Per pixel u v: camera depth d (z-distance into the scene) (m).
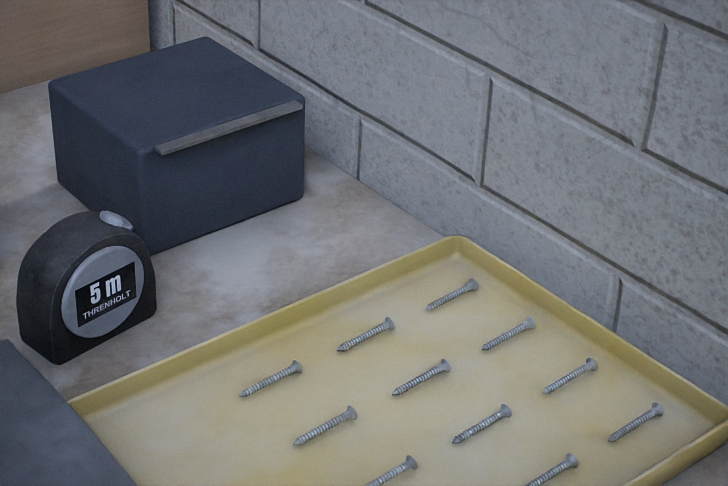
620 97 0.686
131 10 1.007
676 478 0.656
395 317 0.753
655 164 0.683
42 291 0.689
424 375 0.702
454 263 0.801
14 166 0.882
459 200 0.819
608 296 0.742
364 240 0.824
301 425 0.674
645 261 0.711
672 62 0.652
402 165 0.853
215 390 0.694
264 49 0.935
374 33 0.831
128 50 1.022
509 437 0.672
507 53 0.742
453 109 0.795
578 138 0.720
